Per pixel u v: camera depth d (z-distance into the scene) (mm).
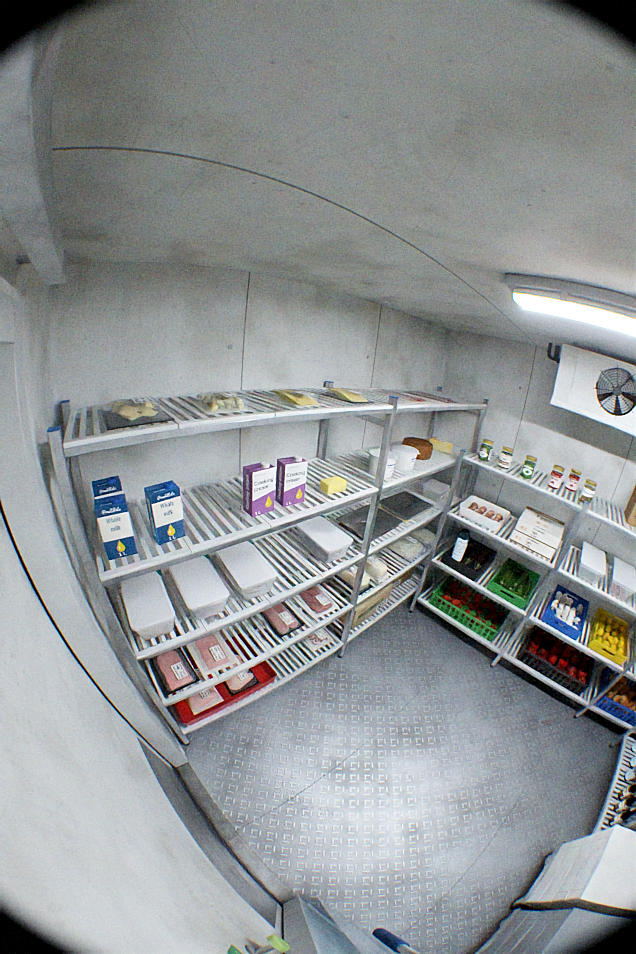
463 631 2007
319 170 319
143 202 368
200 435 1199
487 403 1992
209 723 1244
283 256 824
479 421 2054
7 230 172
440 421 2348
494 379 1928
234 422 799
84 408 810
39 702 269
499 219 358
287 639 1434
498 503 2099
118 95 85
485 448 1749
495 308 1041
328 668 1856
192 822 604
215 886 267
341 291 1340
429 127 179
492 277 684
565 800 749
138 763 584
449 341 2115
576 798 727
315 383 1495
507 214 331
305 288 1234
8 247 197
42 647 396
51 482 616
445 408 1561
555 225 298
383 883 550
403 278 936
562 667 1509
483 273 675
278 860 672
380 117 178
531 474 1563
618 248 256
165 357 979
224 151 254
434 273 799
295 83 127
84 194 269
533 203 267
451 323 1753
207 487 1272
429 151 229
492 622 1997
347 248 704
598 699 1164
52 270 281
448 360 2166
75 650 571
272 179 349
